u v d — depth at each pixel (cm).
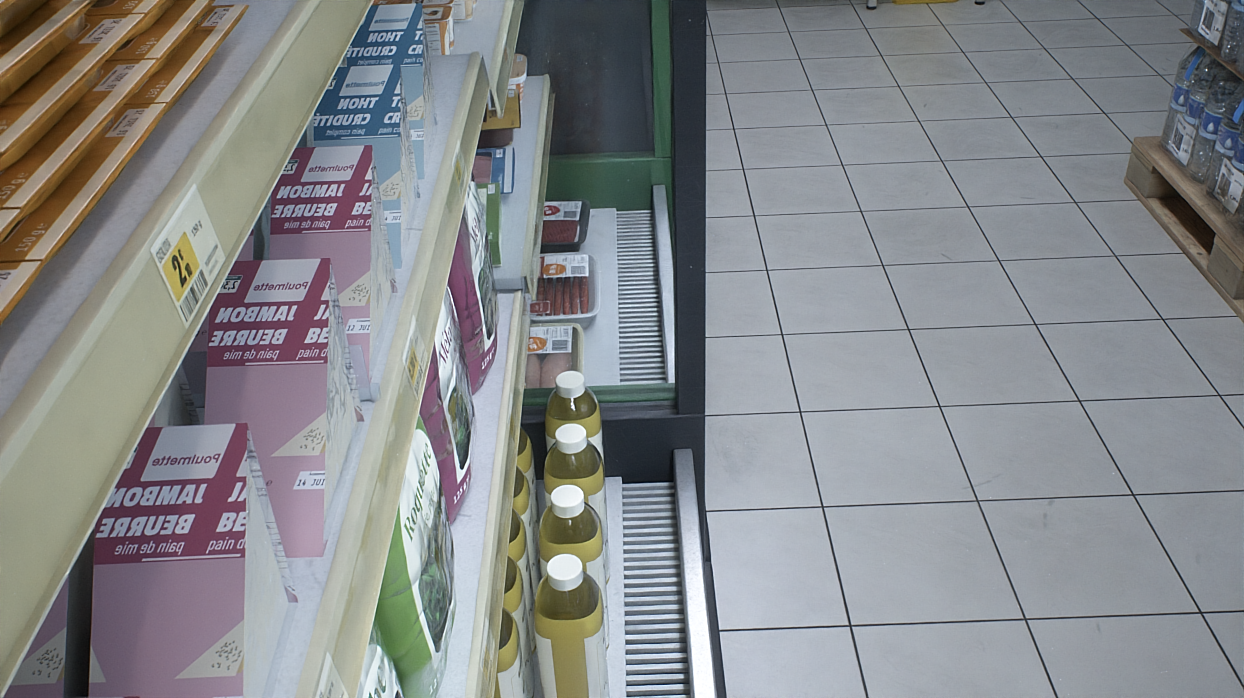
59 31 41.3
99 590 53.8
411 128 106.4
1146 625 193.3
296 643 59.8
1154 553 207.0
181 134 53.3
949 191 327.6
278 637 59.8
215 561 54.0
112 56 50.6
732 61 420.1
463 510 116.4
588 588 128.1
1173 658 187.3
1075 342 262.9
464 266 123.6
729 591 203.4
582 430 140.1
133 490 54.7
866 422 241.6
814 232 310.8
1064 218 311.7
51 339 39.0
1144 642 190.3
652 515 162.7
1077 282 284.3
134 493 54.7
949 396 248.0
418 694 92.4
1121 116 365.9
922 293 283.0
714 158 352.1
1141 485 222.1
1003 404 244.9
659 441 166.2
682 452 166.1
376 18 108.6
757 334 270.8
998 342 264.1
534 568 144.9
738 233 312.0
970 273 289.9
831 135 362.7
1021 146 350.5
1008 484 223.8
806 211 321.0
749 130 368.4
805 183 335.5
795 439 237.9
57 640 53.4
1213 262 279.2
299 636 60.2
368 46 108.0
